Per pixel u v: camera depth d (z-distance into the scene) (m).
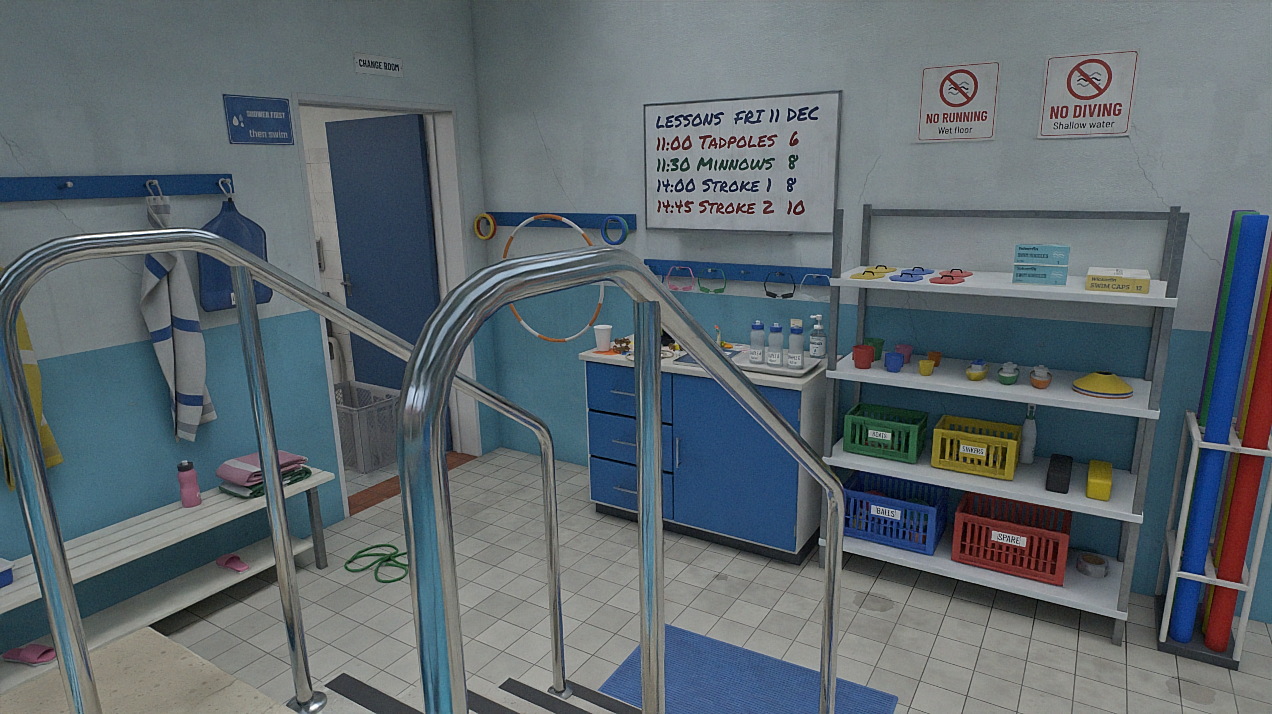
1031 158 2.916
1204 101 2.604
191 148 3.013
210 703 1.271
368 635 2.876
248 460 3.198
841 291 3.427
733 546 3.476
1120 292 2.532
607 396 3.585
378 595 3.148
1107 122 2.759
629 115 3.804
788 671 2.618
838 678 2.577
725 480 3.337
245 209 3.229
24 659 2.532
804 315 3.546
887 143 3.182
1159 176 2.717
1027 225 2.973
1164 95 2.658
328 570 3.356
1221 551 2.569
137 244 1.134
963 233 3.103
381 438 4.891
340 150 4.752
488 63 4.203
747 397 1.125
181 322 2.928
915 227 3.197
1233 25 2.521
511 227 4.376
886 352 3.350
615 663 2.684
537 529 3.701
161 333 2.900
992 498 3.191
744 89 3.459
